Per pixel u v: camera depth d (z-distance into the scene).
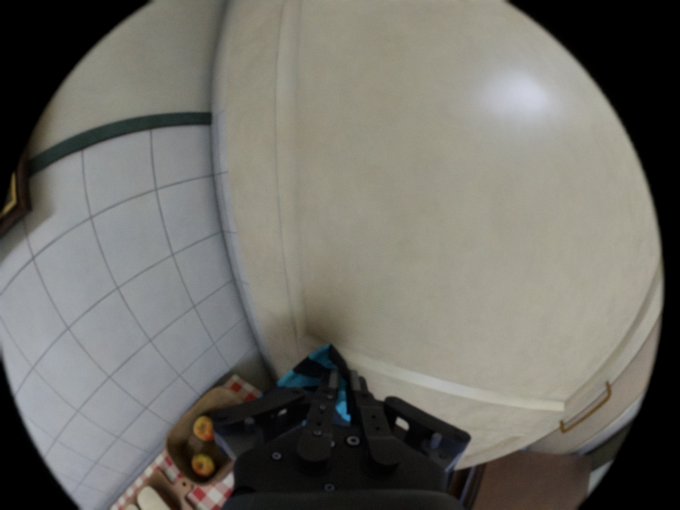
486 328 0.198
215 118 0.270
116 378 0.209
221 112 0.257
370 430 0.066
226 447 0.055
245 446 0.057
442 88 0.095
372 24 0.065
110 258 0.195
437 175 0.150
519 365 0.187
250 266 0.354
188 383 0.417
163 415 0.325
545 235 0.110
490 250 0.157
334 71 0.124
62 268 0.094
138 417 0.246
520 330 0.170
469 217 0.154
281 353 0.487
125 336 0.242
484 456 0.359
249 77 0.150
